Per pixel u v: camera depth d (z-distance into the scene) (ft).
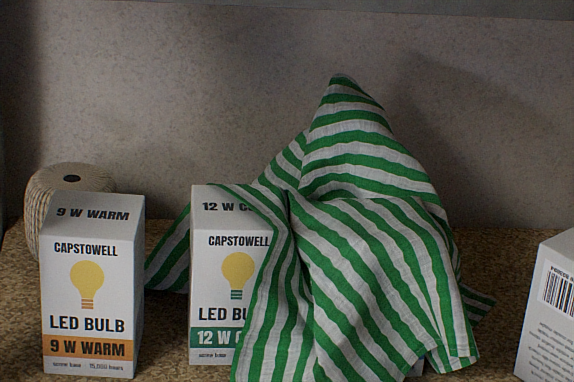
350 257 2.909
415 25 3.520
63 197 2.988
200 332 3.069
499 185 3.818
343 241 2.933
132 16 3.433
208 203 3.019
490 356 3.253
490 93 3.652
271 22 3.478
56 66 3.489
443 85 3.625
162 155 3.663
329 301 2.910
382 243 2.923
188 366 3.115
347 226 2.974
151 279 3.268
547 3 2.406
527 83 3.646
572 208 3.884
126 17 3.433
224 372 3.107
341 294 2.907
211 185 3.093
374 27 3.512
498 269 3.608
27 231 3.380
